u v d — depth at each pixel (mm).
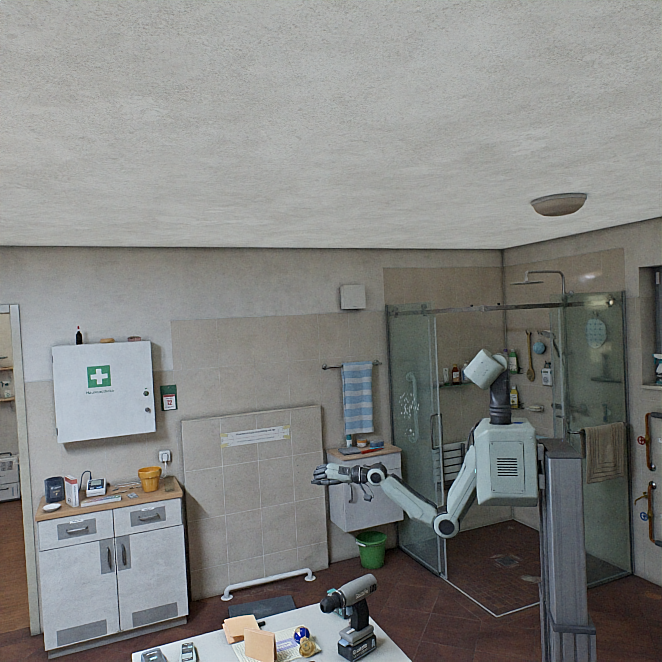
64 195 2141
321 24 996
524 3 961
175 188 2118
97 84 1193
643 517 3634
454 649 2986
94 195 2164
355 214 2829
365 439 4152
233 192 2229
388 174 2068
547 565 1594
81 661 3045
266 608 3446
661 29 1076
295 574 3836
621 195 2682
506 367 1606
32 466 3332
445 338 4524
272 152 1731
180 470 3682
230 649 1790
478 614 3320
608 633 3062
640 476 3638
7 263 3274
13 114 1332
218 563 3717
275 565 3878
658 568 3555
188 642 1800
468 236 3851
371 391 4140
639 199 2807
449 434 4545
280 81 1223
